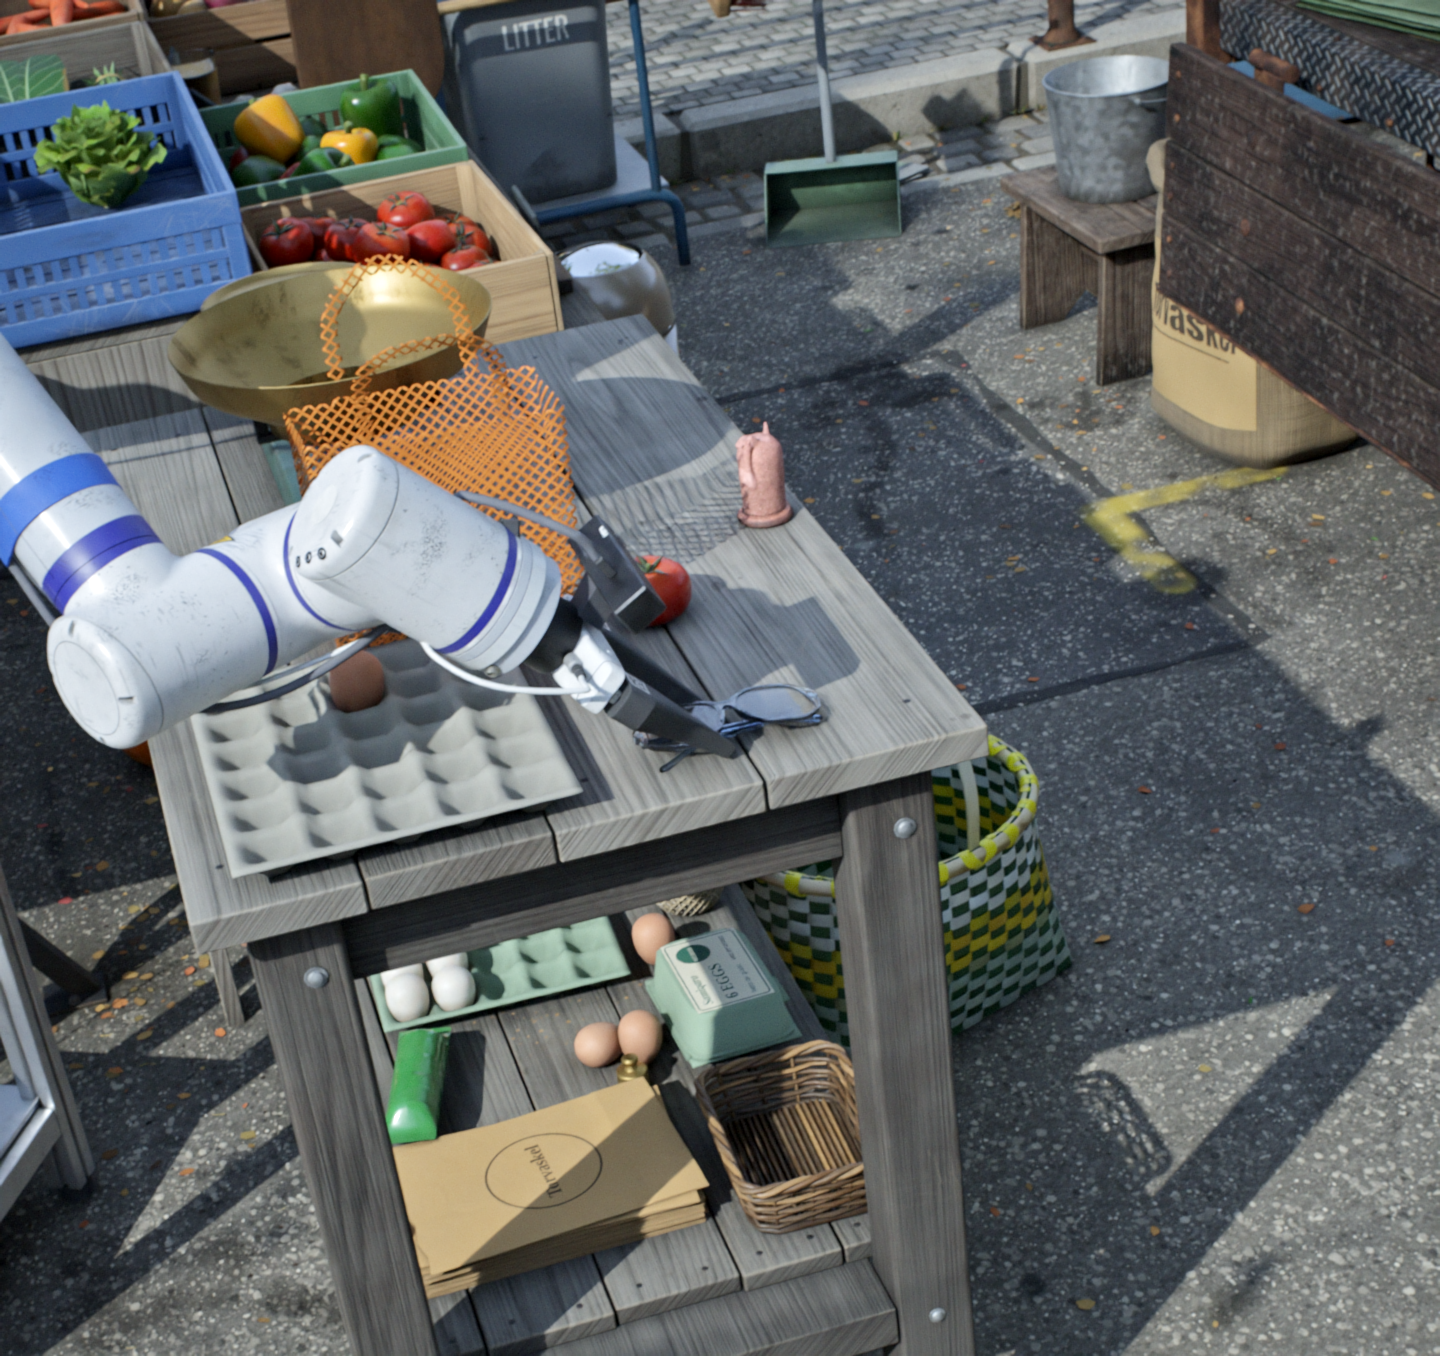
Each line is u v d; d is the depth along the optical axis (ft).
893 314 16.328
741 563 7.163
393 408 6.942
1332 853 10.603
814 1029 8.335
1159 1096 9.403
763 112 19.080
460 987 8.505
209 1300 9.072
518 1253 7.466
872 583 13.177
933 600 12.937
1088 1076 9.551
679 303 16.955
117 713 5.683
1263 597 12.549
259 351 7.369
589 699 5.921
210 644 5.745
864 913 6.556
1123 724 11.683
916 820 6.452
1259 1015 9.740
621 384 8.390
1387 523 13.060
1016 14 20.470
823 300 16.686
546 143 16.950
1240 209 11.457
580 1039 8.239
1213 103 11.519
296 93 11.279
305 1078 6.338
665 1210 7.520
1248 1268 8.583
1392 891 10.323
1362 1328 8.285
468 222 10.169
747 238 17.880
